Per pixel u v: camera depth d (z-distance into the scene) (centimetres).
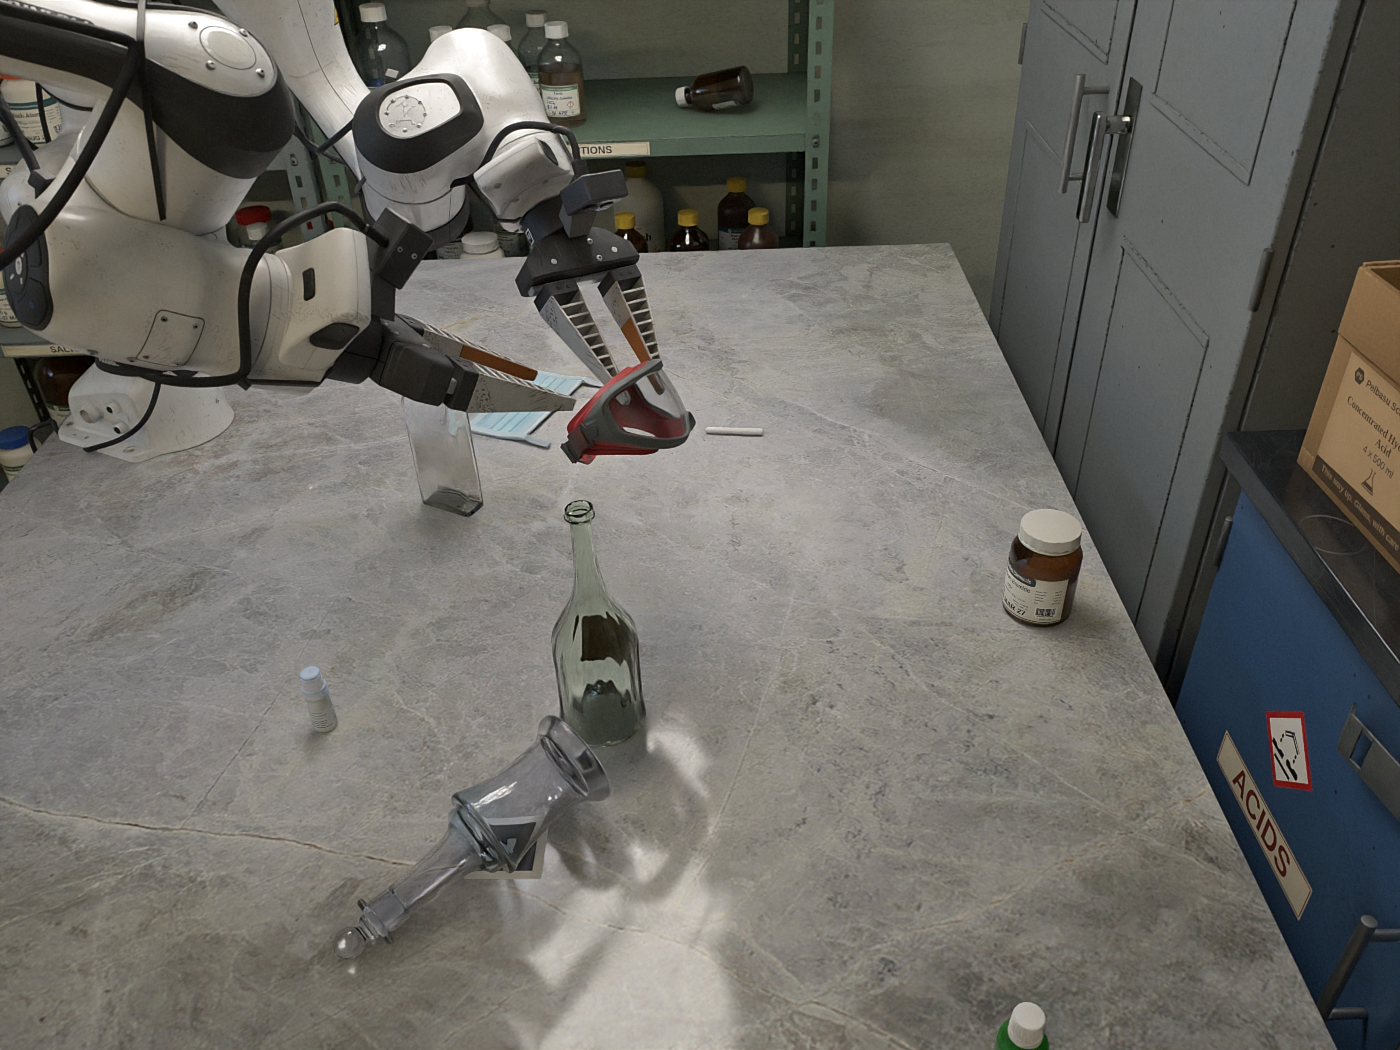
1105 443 149.7
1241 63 109.5
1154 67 129.8
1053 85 165.8
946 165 240.1
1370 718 93.7
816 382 157.8
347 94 111.5
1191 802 97.1
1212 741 123.3
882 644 114.2
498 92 102.2
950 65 228.2
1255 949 85.7
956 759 101.7
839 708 107.2
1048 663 111.3
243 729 107.3
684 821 97.0
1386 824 92.0
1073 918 88.3
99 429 149.7
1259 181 106.8
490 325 175.1
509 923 89.4
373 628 118.5
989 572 123.0
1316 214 103.3
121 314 65.9
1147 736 103.3
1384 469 93.8
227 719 108.4
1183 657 135.3
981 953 86.1
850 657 112.8
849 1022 82.0
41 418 267.3
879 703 107.6
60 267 63.7
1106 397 148.8
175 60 64.2
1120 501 145.1
